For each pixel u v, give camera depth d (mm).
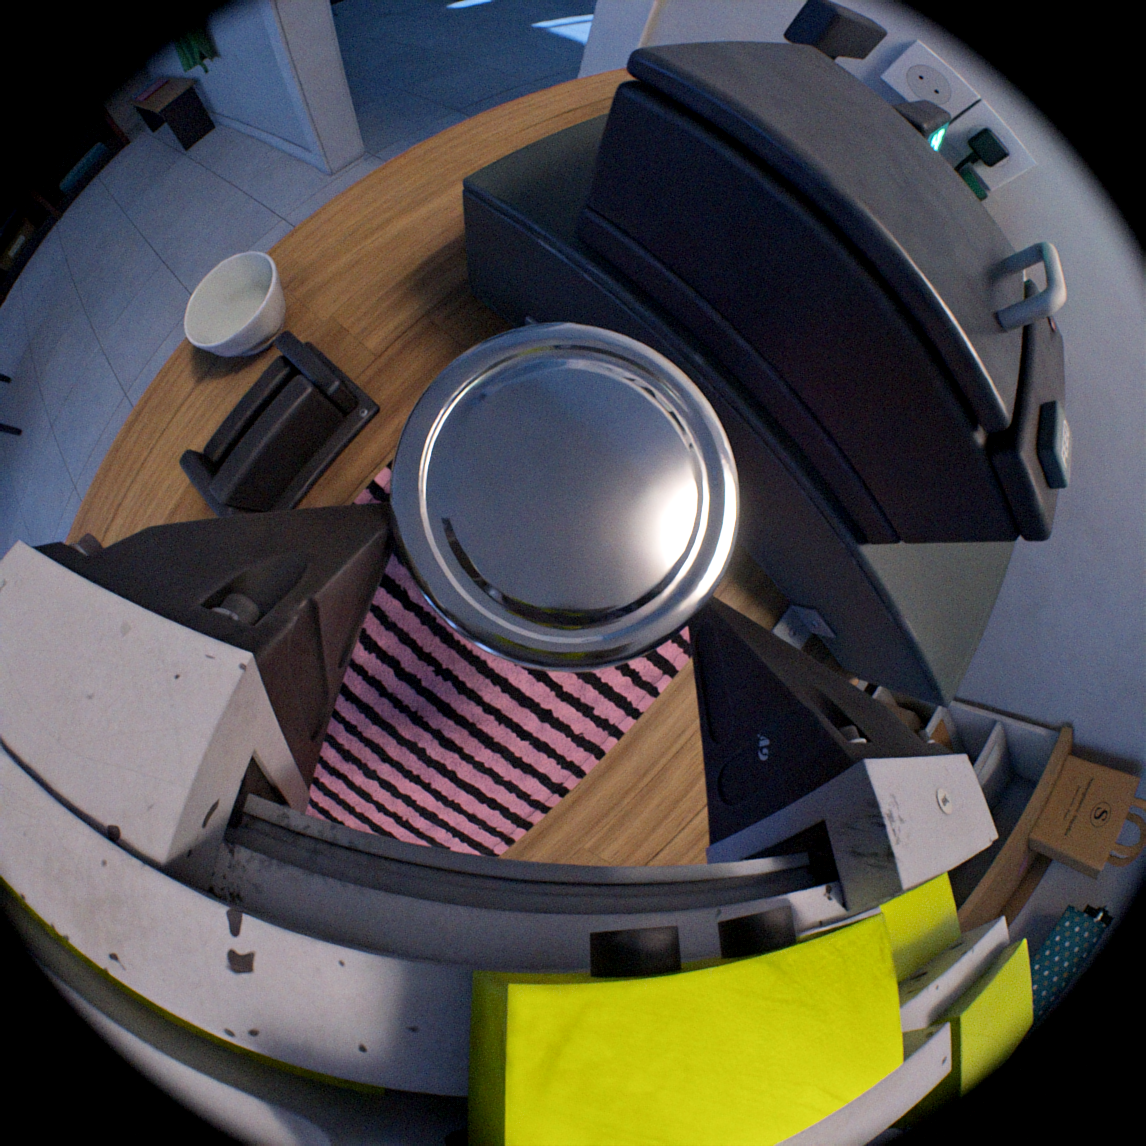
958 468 100
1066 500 332
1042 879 447
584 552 77
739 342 142
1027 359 81
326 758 236
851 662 274
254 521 57
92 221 732
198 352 215
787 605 286
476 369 73
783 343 125
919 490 123
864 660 253
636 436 78
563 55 1122
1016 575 515
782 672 72
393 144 1047
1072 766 458
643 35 238
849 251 78
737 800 69
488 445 74
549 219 149
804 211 77
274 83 530
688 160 84
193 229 923
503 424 75
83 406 880
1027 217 143
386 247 236
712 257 114
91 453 908
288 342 188
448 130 236
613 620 79
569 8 1100
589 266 153
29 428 793
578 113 252
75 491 895
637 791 272
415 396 244
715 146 75
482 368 74
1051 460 72
